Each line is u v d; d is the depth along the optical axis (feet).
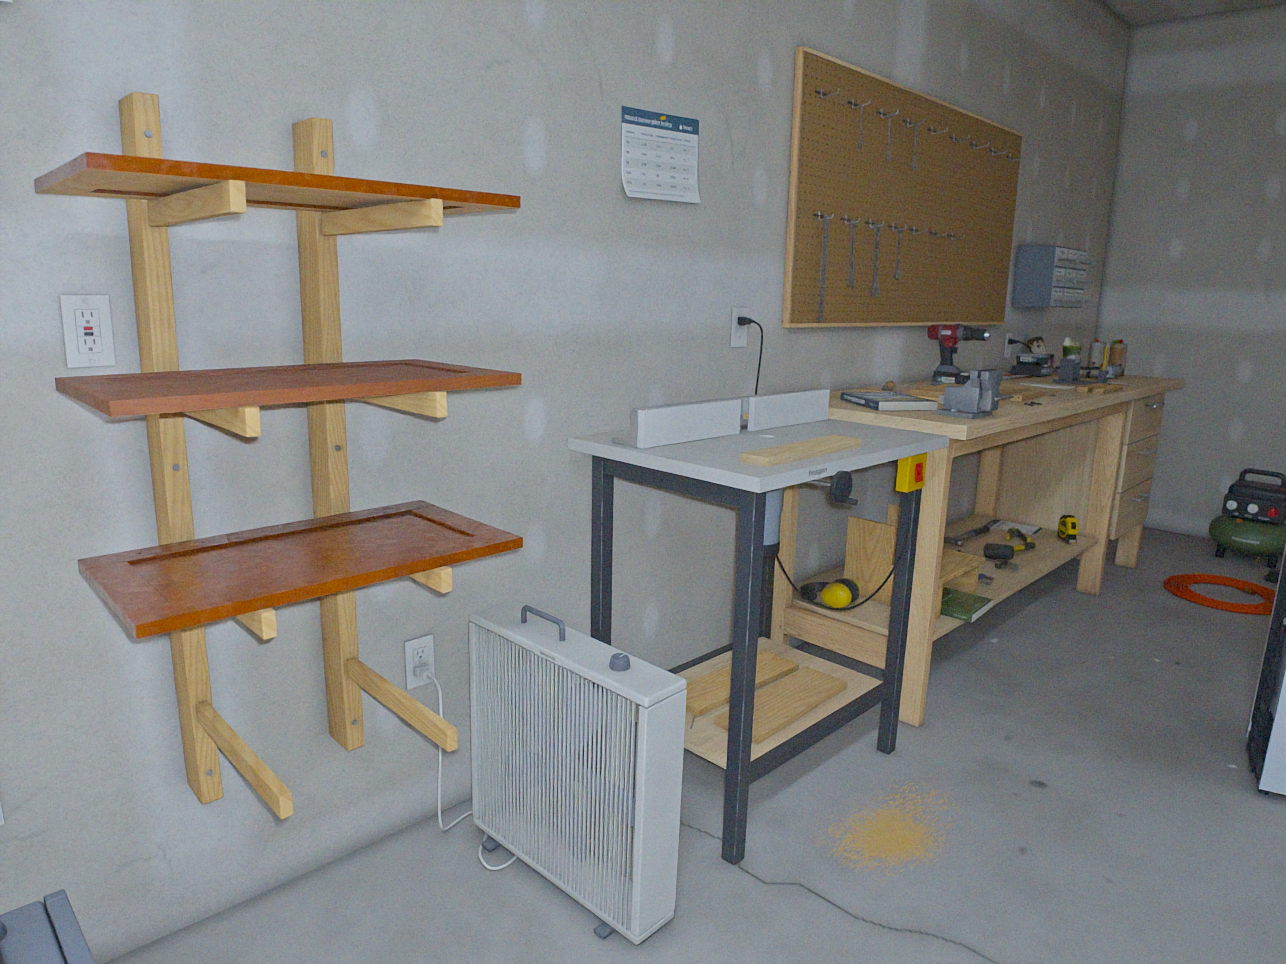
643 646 7.798
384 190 3.776
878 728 7.863
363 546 4.504
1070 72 12.620
